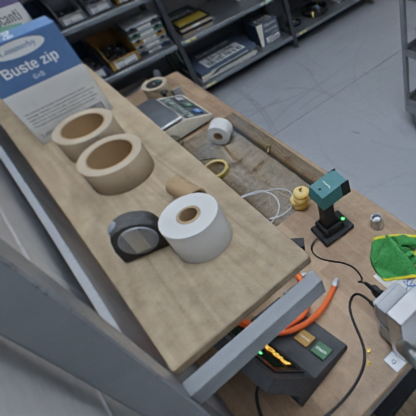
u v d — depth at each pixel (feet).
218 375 1.788
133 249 2.092
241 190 4.967
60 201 2.521
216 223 2.011
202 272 2.047
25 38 2.600
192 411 1.737
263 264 2.030
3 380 1.049
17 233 2.166
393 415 5.094
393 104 10.576
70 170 2.702
